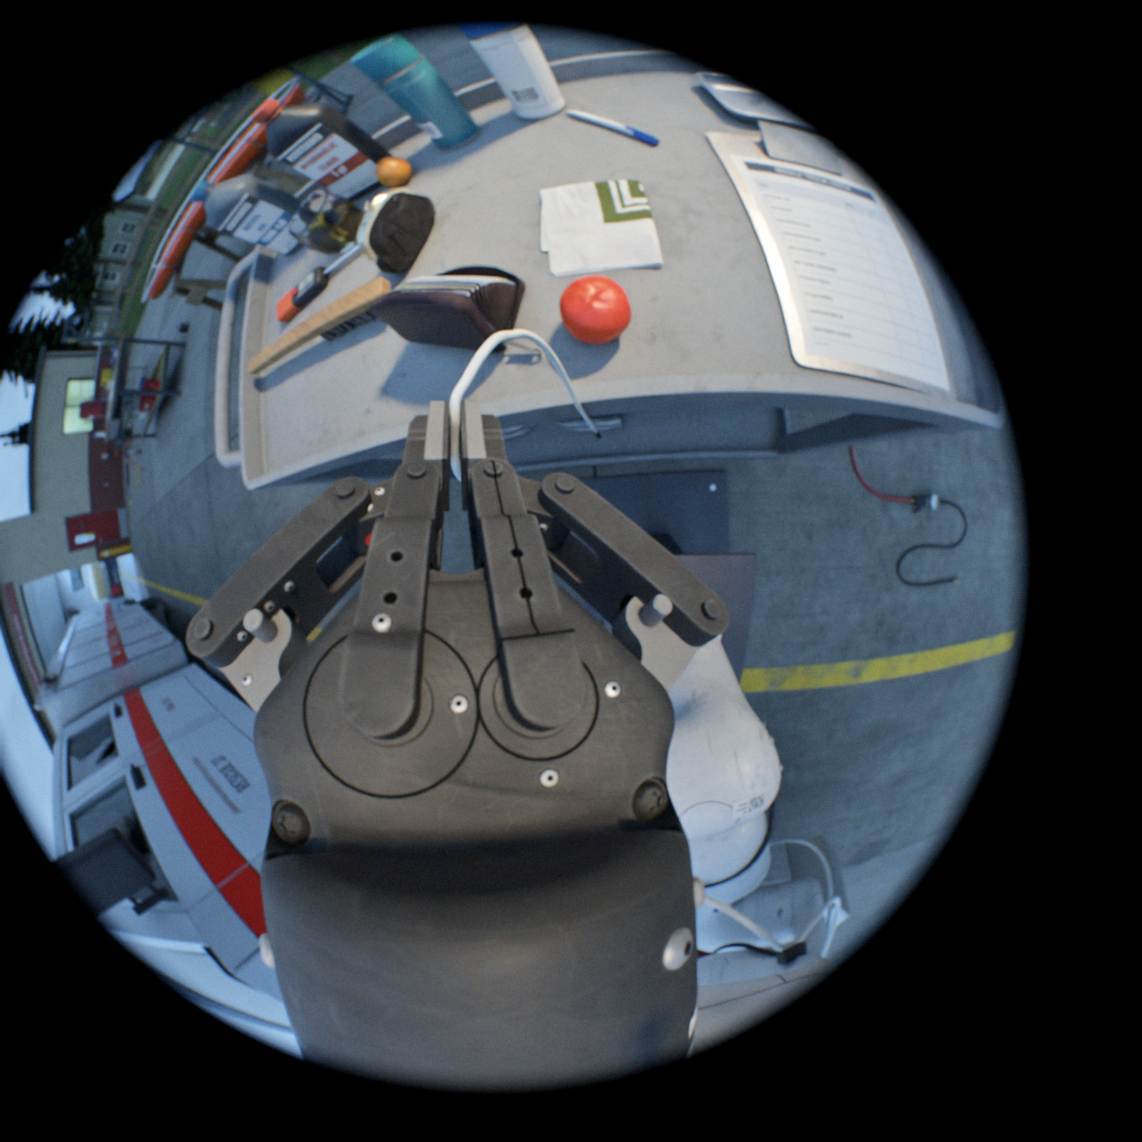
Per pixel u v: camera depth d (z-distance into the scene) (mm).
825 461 676
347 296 279
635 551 74
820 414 649
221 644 53
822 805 778
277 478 387
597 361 243
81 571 9370
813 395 150
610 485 986
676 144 129
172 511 2948
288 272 369
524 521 69
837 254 106
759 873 154
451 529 1268
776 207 117
